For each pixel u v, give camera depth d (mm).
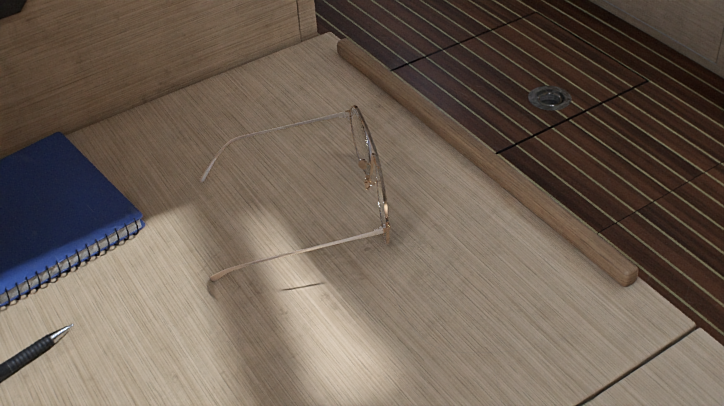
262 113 793
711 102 2024
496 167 698
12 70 729
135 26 771
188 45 811
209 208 705
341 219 687
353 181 719
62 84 762
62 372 592
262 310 624
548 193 1827
